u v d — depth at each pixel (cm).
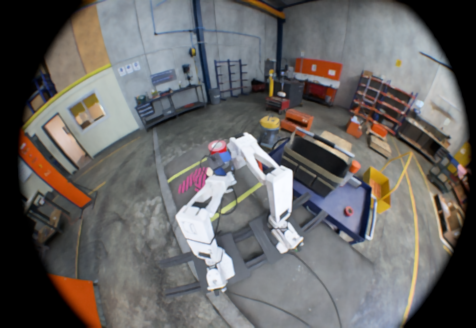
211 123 280.7
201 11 199.4
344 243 29.0
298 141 75.1
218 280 19.0
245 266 26.3
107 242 71.2
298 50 422.5
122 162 188.2
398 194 95.9
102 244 66.8
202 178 53.7
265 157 25.7
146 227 97.3
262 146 198.2
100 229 79.7
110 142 250.0
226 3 212.6
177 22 188.8
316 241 31.9
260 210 43.3
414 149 182.5
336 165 60.4
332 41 280.6
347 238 80.2
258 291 22.4
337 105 442.0
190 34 240.8
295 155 60.5
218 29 278.3
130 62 181.8
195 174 57.3
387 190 89.8
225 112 335.5
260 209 43.6
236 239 33.0
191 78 347.5
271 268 27.4
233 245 31.1
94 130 191.1
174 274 67.3
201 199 22.9
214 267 21.9
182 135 246.3
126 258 66.2
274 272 26.4
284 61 519.7
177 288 20.1
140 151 213.5
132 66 193.1
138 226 96.4
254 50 424.4
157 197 128.3
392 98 197.8
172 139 237.1
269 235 30.6
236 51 381.6
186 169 61.6
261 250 32.2
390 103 232.0
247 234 34.1
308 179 59.2
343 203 52.9
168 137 246.6
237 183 53.2
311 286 21.3
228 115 314.4
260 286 23.6
